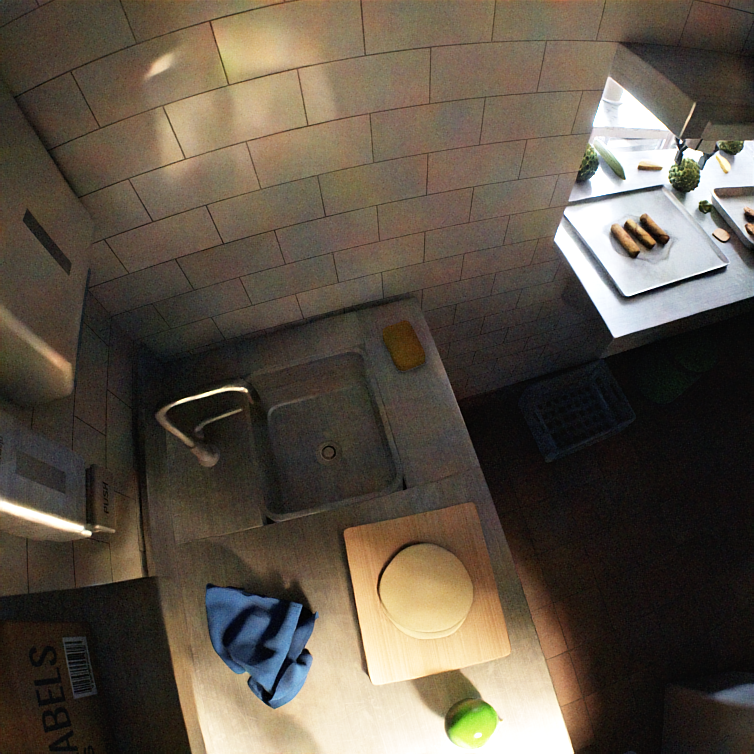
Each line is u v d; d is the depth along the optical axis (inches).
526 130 28.71
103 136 21.07
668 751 43.62
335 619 29.73
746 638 51.74
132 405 34.42
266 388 41.94
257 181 27.45
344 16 19.33
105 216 25.78
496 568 30.75
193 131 22.91
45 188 18.49
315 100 23.47
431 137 27.79
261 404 43.01
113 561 25.05
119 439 30.79
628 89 24.21
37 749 6.89
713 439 68.42
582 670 53.84
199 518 33.68
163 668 11.08
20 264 15.89
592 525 63.99
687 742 40.43
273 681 25.04
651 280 38.21
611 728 48.95
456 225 36.11
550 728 24.79
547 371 70.85
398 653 27.71
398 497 33.79
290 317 41.29
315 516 33.44
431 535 31.53
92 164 22.29
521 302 49.68
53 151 20.52
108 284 30.92
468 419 73.83
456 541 31.20
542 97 26.35
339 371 42.81
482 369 63.03
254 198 28.59
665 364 64.25
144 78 19.12
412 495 33.80
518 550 63.32
